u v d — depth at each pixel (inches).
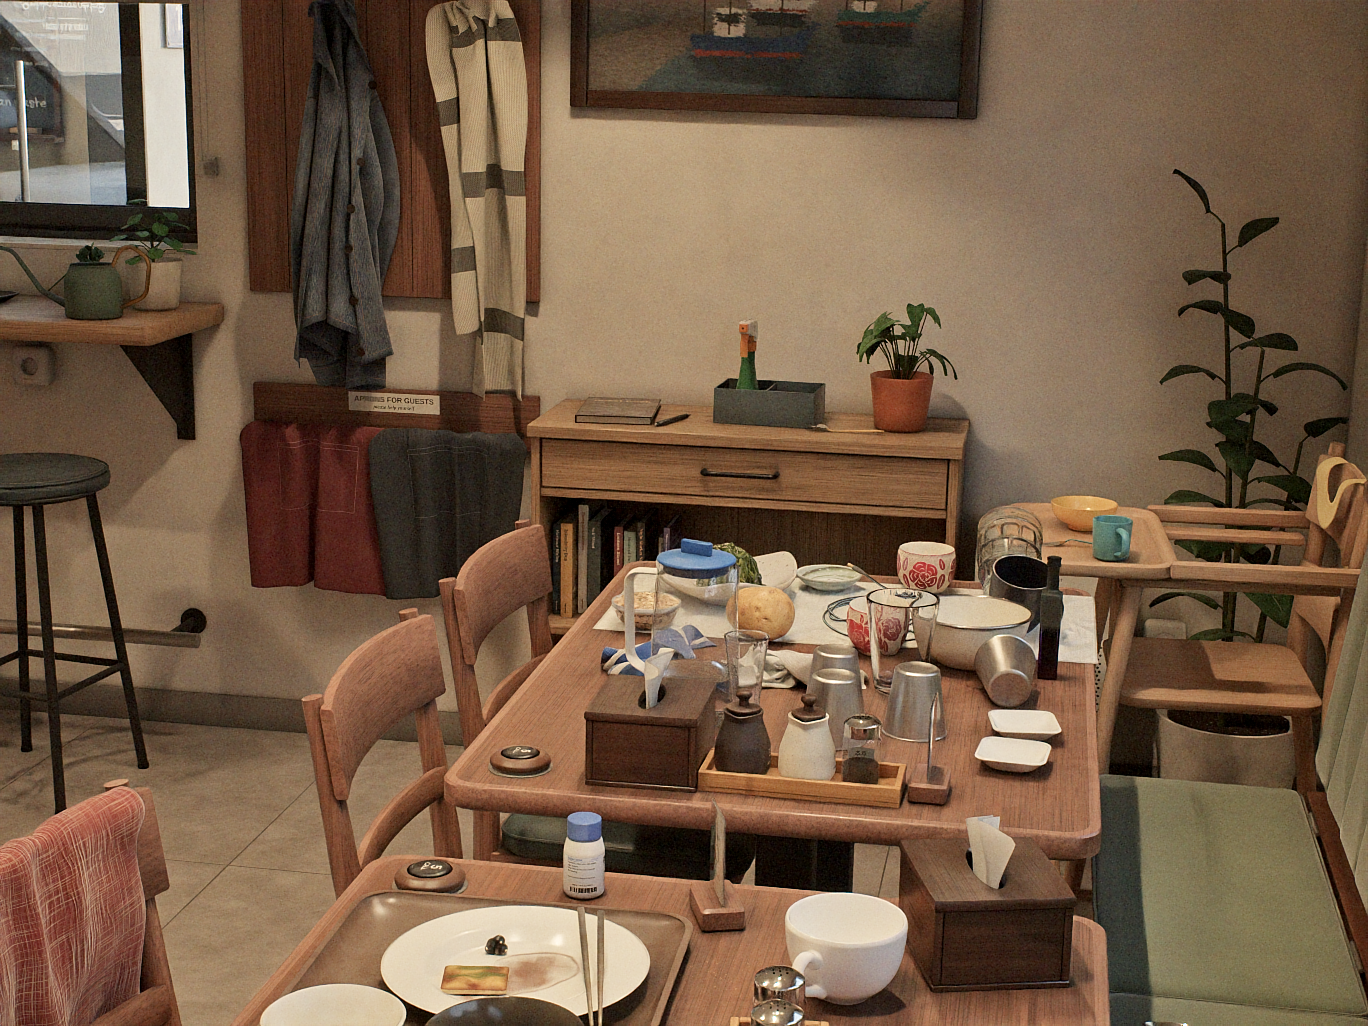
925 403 154.55
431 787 101.78
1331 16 149.86
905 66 155.85
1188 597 161.23
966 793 85.60
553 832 109.44
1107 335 157.88
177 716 179.45
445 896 72.71
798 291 161.49
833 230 159.93
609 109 161.03
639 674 98.72
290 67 164.17
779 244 160.95
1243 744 148.73
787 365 162.97
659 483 154.84
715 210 161.27
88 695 180.60
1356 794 104.34
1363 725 106.81
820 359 162.37
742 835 109.31
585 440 155.22
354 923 70.87
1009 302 158.68
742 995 67.05
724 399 156.73
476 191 158.65
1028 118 155.37
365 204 161.84
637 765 85.18
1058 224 156.70
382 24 162.03
